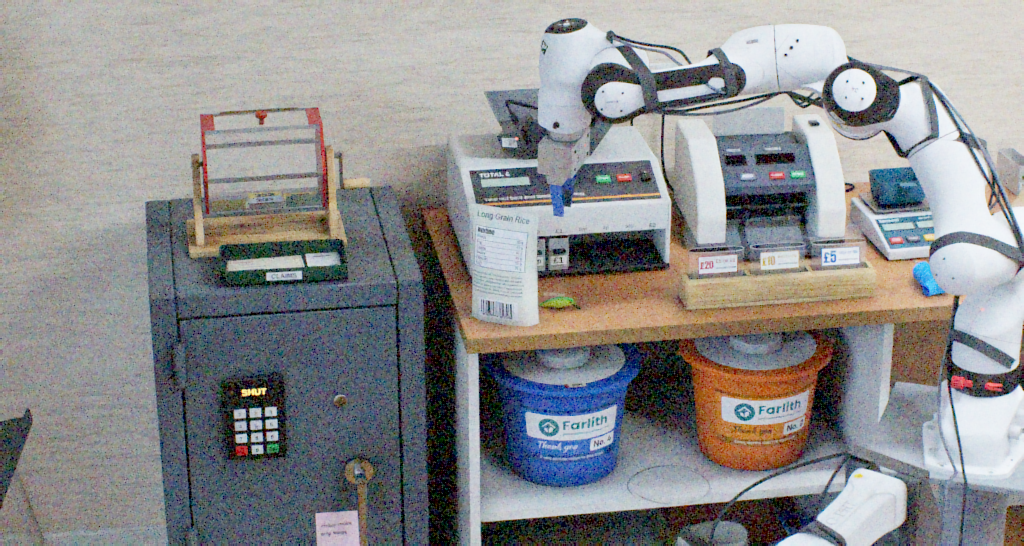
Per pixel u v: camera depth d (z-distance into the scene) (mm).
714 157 4247
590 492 4186
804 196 4329
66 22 4220
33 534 3738
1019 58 4557
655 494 4177
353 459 4083
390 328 4005
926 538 2554
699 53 4445
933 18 4494
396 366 4035
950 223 3593
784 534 4580
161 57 4276
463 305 4022
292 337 3982
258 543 4126
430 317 4505
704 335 3959
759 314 3981
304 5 4283
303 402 4032
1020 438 3682
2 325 4429
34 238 4372
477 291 3945
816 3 4443
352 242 4134
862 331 4212
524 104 3869
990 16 4512
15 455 3550
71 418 4528
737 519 4647
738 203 4317
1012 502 4939
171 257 4077
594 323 3949
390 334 4009
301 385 4019
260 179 4017
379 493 4125
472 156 4207
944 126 3631
